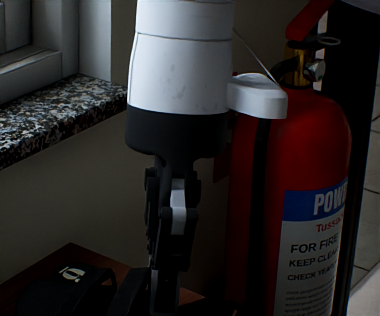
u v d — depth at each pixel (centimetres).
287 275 117.9
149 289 75.8
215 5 67.3
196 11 66.9
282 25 130.0
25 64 97.1
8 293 87.1
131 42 103.4
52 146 97.3
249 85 69.7
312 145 111.4
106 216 108.4
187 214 67.0
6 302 85.8
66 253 93.6
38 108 95.0
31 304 80.1
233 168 118.1
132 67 70.0
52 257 92.9
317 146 111.5
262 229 116.4
